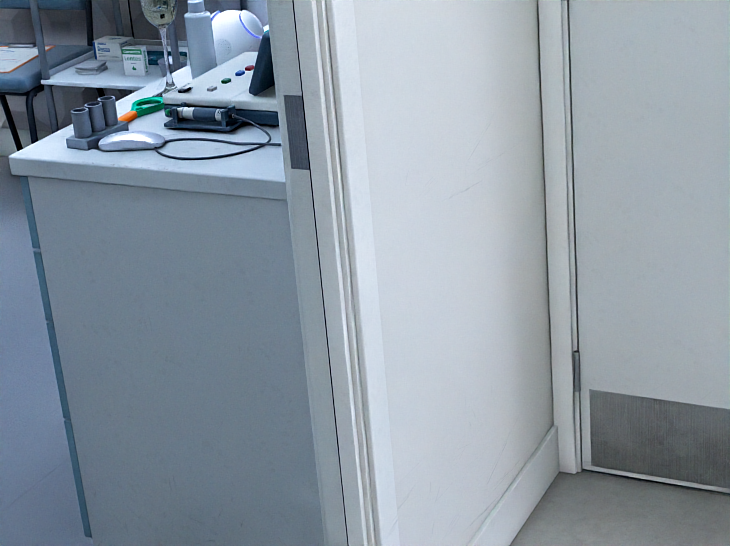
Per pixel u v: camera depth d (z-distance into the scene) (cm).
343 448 229.2
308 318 224.0
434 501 257.2
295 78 208.8
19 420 357.1
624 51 274.7
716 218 279.3
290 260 239.3
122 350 263.1
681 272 286.7
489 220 267.0
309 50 204.7
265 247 240.5
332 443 231.3
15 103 535.5
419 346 244.4
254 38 293.4
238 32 291.5
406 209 234.3
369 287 222.0
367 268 220.7
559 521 297.9
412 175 235.0
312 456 253.2
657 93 275.0
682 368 294.5
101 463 276.4
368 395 225.8
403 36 226.8
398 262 233.6
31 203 259.5
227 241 243.5
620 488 307.3
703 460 300.3
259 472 259.9
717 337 288.6
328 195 212.5
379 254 227.0
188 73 297.7
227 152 248.6
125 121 263.9
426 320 246.0
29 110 468.2
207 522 270.2
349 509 233.4
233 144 252.4
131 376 264.6
